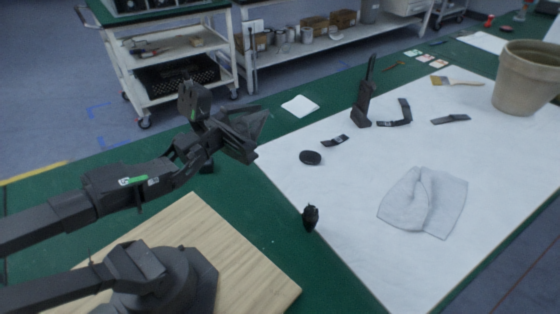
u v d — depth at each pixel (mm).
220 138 495
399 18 3733
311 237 725
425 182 814
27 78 2915
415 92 1245
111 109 2547
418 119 1100
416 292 630
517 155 958
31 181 849
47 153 2125
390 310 603
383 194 829
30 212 355
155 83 2251
